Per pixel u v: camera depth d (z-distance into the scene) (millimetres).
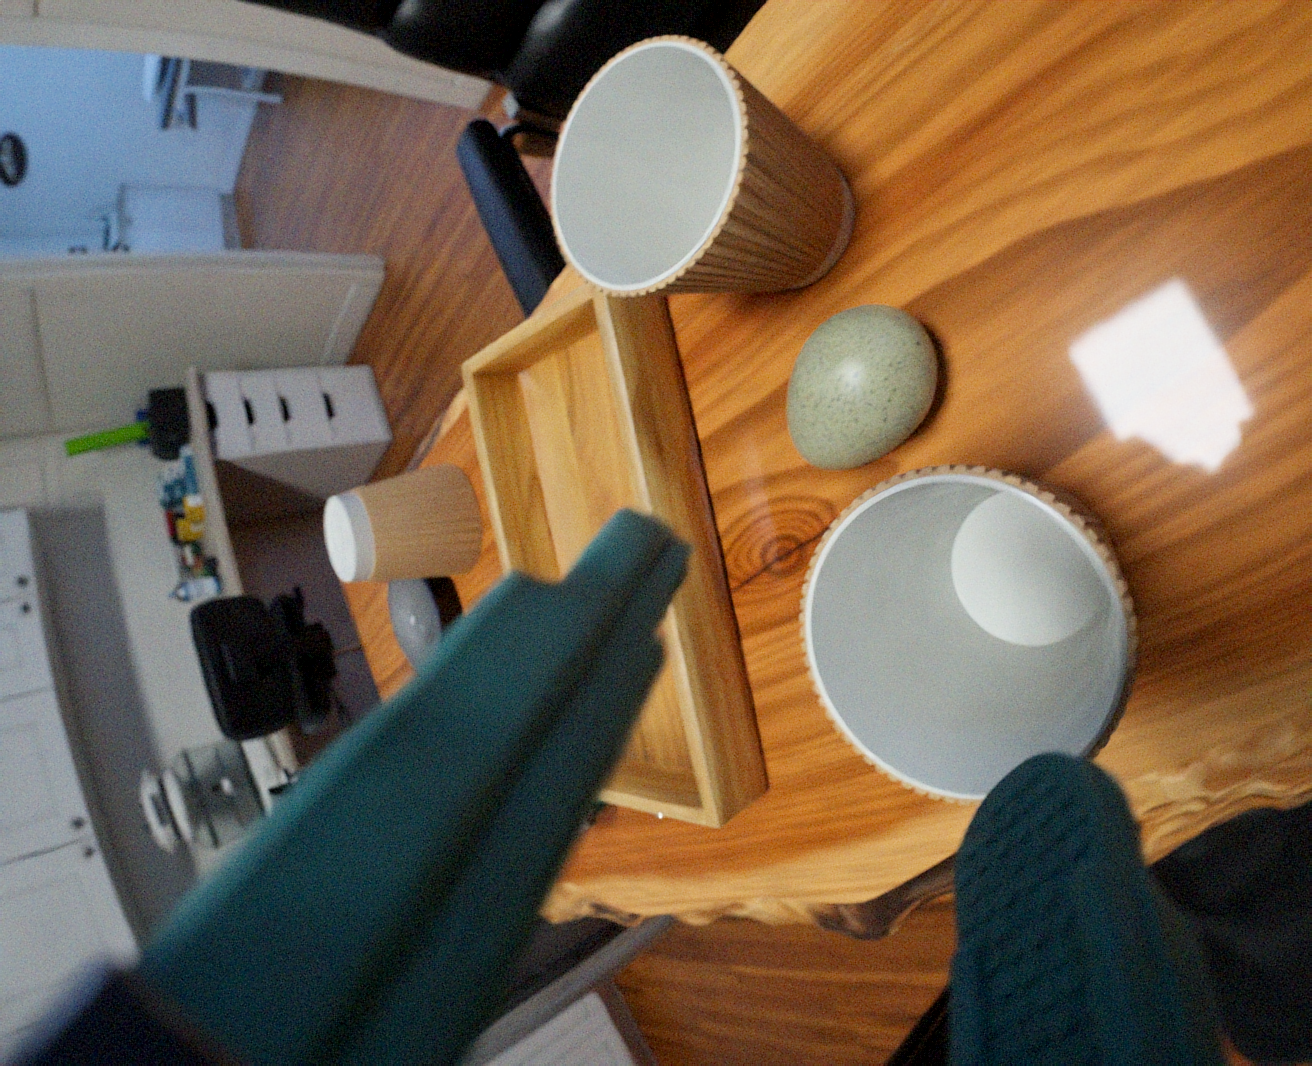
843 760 332
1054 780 76
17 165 2652
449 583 589
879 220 267
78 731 1671
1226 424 186
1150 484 211
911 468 281
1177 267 187
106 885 1314
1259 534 183
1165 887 454
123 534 2035
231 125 3432
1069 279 217
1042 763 81
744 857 395
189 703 1986
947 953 1104
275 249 3218
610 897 514
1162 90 172
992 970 64
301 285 2050
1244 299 173
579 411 414
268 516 2431
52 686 1427
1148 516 213
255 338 2173
